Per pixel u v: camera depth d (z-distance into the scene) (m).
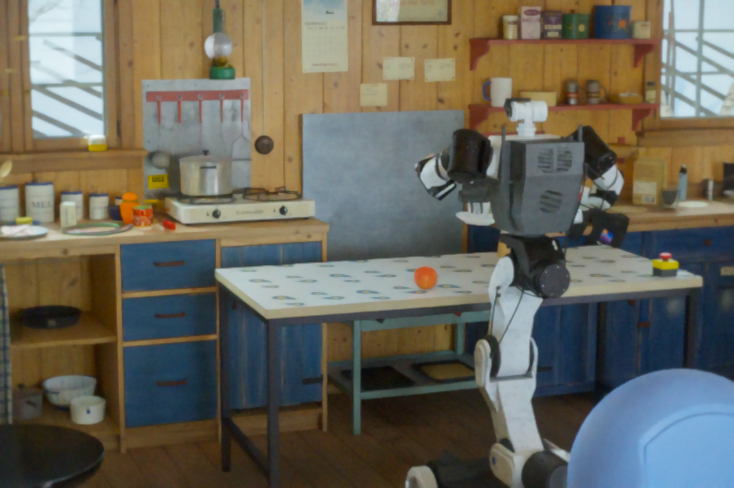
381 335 6.515
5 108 5.750
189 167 5.718
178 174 6.047
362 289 4.948
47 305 5.894
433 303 4.829
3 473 4.469
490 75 6.497
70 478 4.452
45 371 5.988
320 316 4.709
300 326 5.794
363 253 6.384
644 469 2.641
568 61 6.628
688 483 2.702
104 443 5.630
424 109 6.408
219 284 5.280
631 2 6.696
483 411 6.204
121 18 5.842
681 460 2.691
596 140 4.560
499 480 4.819
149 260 5.523
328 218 6.296
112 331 5.624
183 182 5.759
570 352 6.182
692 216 6.268
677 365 6.395
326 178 6.262
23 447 4.728
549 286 4.402
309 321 4.699
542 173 4.354
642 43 6.516
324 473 5.393
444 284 5.038
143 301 5.541
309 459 5.555
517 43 6.287
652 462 2.680
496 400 4.744
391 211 6.399
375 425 5.998
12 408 5.691
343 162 6.278
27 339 5.504
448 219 6.507
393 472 5.407
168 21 5.929
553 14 6.380
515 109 4.491
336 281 5.084
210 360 5.679
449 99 6.444
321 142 6.226
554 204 4.413
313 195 6.253
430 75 6.389
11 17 5.698
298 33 6.139
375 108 6.323
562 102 6.652
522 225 4.407
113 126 5.920
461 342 6.522
